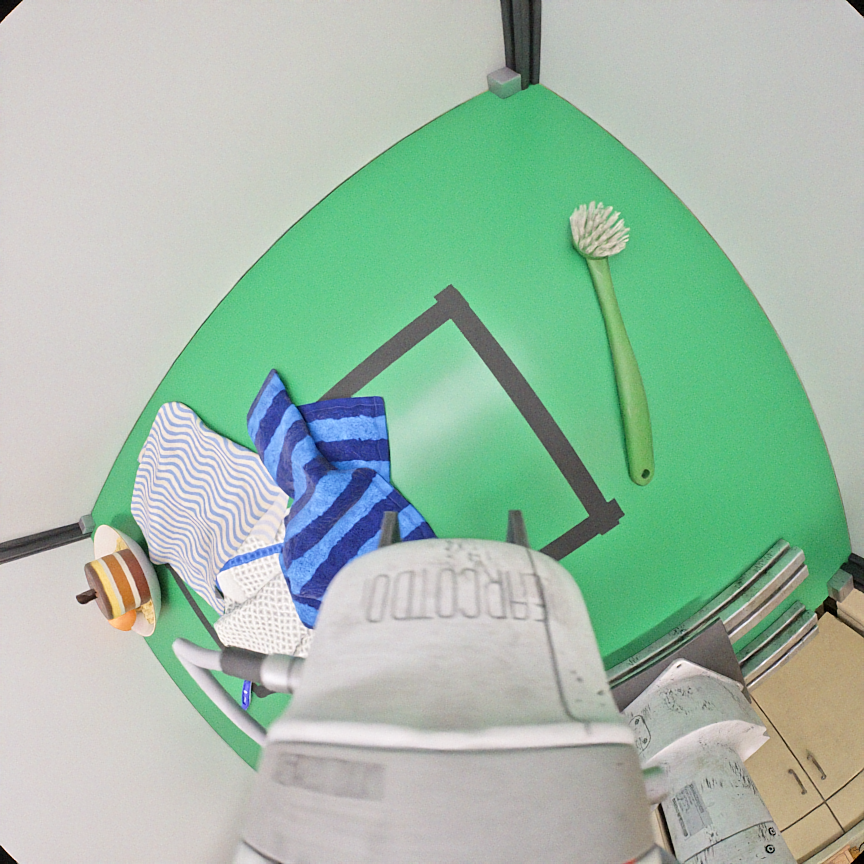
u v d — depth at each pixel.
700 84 0.122
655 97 0.169
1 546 0.264
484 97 0.279
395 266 0.313
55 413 0.258
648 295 0.267
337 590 0.080
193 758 0.361
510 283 0.293
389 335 0.318
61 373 0.233
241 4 0.085
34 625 0.268
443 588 0.069
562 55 0.200
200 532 0.385
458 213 0.297
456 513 0.315
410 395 0.317
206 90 0.135
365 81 0.206
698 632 0.233
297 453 0.299
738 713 0.162
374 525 0.315
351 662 0.057
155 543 0.378
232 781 0.380
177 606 0.416
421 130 0.297
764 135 0.112
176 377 0.381
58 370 0.227
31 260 0.128
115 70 0.073
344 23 0.139
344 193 0.319
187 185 0.200
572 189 0.272
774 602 0.214
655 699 0.222
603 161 0.262
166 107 0.126
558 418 0.292
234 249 0.305
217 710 0.429
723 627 0.223
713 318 0.253
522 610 0.065
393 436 0.323
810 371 0.211
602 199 0.267
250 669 0.068
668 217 0.254
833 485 0.224
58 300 0.177
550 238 0.282
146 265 0.235
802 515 0.237
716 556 0.264
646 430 0.260
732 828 0.071
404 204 0.307
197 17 0.077
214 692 0.074
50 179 0.098
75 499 0.398
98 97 0.080
